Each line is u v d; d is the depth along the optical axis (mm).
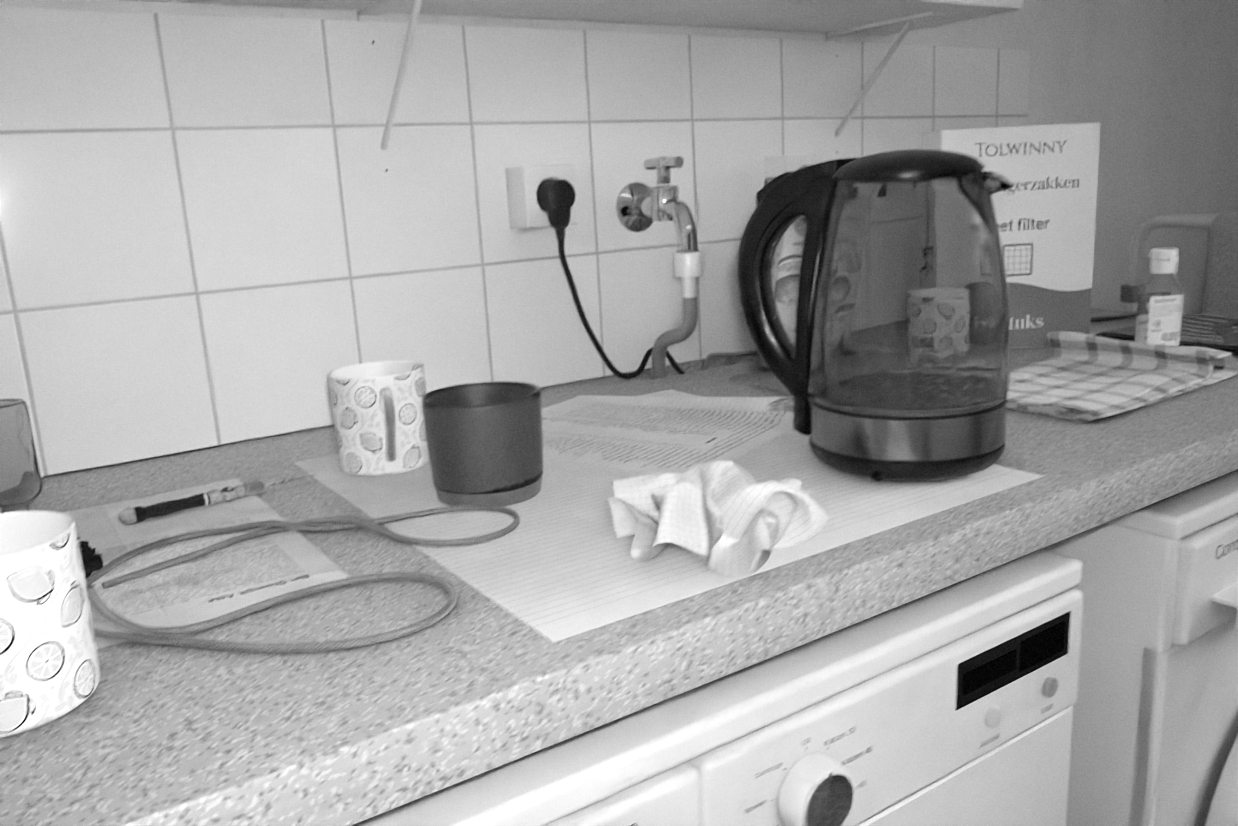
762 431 912
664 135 1204
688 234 1114
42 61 840
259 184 954
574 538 665
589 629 528
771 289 831
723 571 591
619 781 537
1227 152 1964
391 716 451
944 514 672
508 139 1091
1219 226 1506
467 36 1046
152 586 621
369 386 816
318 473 857
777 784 606
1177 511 858
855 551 616
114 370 909
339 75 979
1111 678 916
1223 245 1505
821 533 649
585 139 1145
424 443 856
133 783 409
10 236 848
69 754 433
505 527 679
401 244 1042
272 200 963
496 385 797
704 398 1012
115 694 485
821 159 1296
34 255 860
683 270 1121
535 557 635
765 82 1278
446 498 745
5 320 856
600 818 530
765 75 1276
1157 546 858
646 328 1235
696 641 532
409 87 1020
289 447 954
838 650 643
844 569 590
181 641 532
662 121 1199
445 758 456
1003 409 744
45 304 870
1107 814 944
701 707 583
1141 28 1734
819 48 1319
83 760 428
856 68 1362
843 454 749
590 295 1182
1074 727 958
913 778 683
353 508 756
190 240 928
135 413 925
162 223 912
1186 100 1851
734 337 1317
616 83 1155
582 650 505
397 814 498
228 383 967
